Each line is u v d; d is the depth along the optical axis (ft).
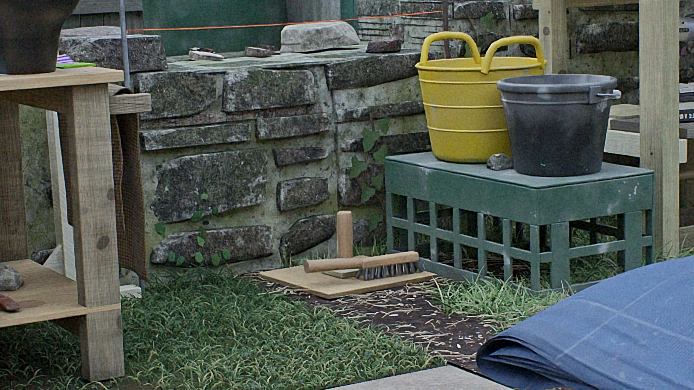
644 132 10.897
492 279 10.376
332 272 10.886
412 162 11.086
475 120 10.737
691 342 4.495
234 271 11.258
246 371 8.656
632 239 10.299
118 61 10.639
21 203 9.813
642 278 4.954
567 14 12.550
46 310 8.435
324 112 11.512
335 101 11.531
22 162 9.787
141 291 10.727
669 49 10.673
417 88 11.880
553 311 4.958
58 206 10.276
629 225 10.270
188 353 9.015
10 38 8.225
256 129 11.231
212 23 18.885
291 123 11.293
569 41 12.595
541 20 11.772
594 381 4.545
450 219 12.069
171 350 9.202
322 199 11.509
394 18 12.648
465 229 12.103
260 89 11.151
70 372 8.807
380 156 11.626
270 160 11.340
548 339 4.780
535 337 4.811
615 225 11.606
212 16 18.872
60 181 10.231
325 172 11.579
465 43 12.008
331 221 11.522
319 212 11.582
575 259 10.897
